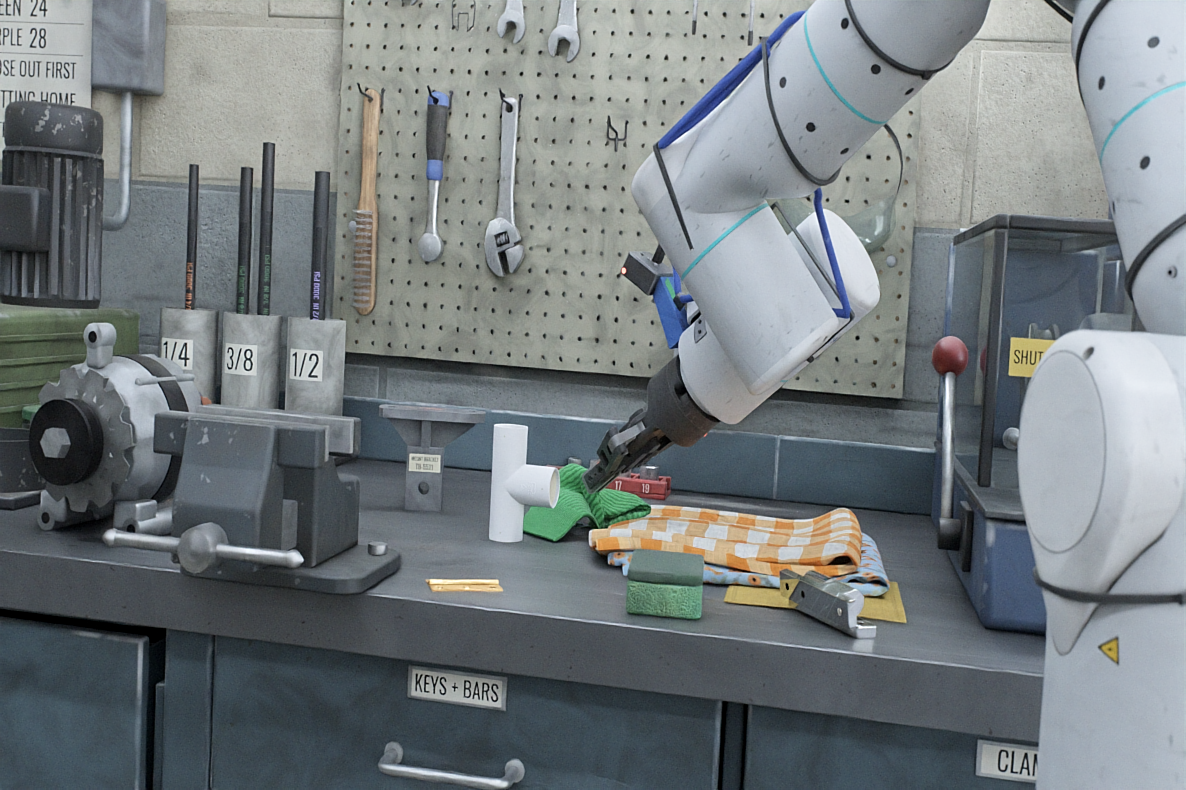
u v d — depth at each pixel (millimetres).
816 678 1031
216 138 1912
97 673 1179
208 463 1013
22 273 1679
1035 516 759
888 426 1746
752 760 1067
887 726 1044
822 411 1762
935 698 1014
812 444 1742
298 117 1885
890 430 1746
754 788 1068
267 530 1009
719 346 1278
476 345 1826
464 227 1820
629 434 1346
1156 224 802
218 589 1127
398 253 1841
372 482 1672
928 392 1734
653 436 1362
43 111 1667
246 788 1156
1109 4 872
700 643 1048
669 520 1360
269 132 1895
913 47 1004
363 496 1565
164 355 1801
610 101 1796
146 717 1186
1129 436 681
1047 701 761
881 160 1706
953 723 1013
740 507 1681
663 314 1354
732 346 1175
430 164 1793
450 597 1107
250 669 1149
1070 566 721
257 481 1002
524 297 1809
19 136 1672
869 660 1023
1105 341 713
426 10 1814
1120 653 708
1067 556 722
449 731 1117
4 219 1651
